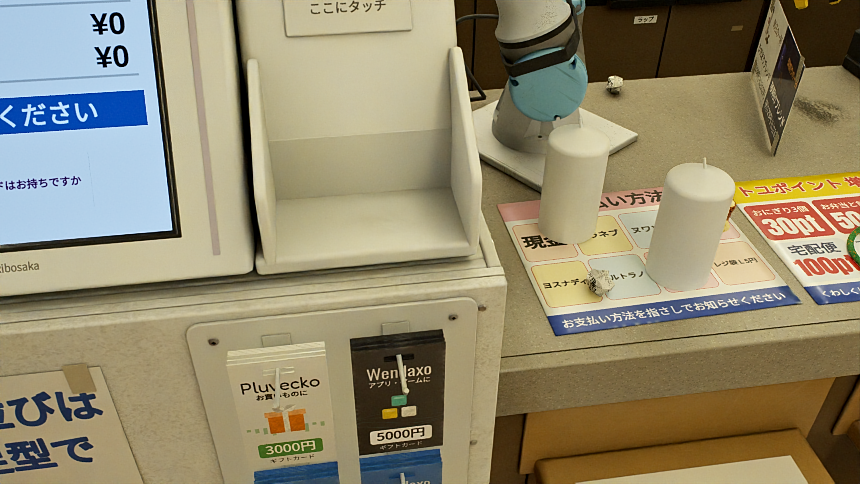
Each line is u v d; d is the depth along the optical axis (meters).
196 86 0.578
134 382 0.619
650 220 0.956
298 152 0.634
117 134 0.573
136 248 0.583
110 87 0.569
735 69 2.438
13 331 0.570
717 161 1.069
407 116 0.635
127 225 0.579
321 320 0.603
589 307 0.831
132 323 0.581
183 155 0.582
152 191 0.579
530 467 0.903
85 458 0.663
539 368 0.765
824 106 1.196
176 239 0.586
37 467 0.661
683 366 0.796
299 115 0.622
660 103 1.203
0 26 0.556
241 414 0.622
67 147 0.569
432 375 0.628
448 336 0.635
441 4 0.616
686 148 1.096
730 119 1.163
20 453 0.647
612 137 1.098
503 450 0.885
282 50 0.605
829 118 1.165
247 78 0.589
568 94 0.883
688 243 0.811
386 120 0.633
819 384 0.888
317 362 0.598
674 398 0.863
